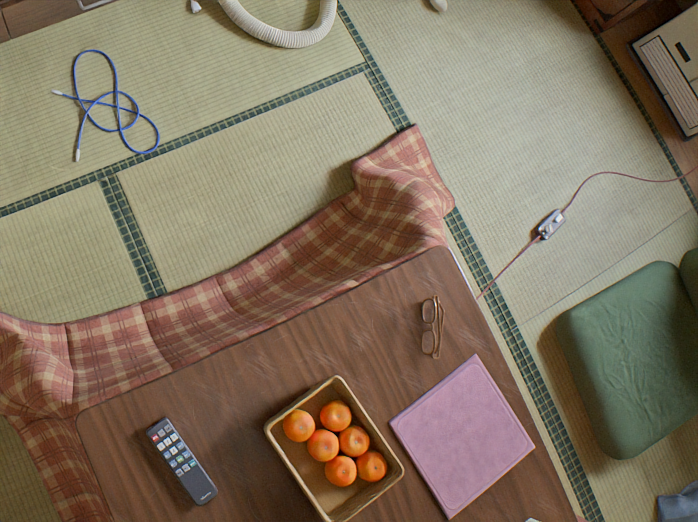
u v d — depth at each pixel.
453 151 1.826
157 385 1.244
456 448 1.179
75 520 1.463
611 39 1.963
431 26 1.977
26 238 1.744
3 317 1.637
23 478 1.519
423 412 1.209
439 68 1.924
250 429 1.210
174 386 1.243
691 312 1.537
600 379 1.487
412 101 1.885
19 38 1.963
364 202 1.718
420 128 1.853
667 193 1.765
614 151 1.819
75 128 1.858
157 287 1.696
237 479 1.175
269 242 1.737
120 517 1.151
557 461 1.496
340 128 1.855
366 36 1.963
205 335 1.481
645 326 1.531
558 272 1.688
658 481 1.451
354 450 1.147
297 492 1.163
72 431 1.255
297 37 1.905
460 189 1.784
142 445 1.201
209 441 1.203
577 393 1.561
